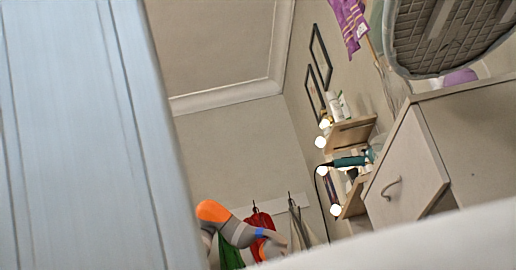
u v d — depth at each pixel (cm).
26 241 33.6
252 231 353.0
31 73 37.6
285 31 430.1
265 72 477.8
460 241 17.0
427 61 150.2
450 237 17.1
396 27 134.8
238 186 455.4
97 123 36.8
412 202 171.4
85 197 34.8
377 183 195.4
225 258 420.1
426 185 160.0
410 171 168.0
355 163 275.2
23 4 39.6
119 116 37.3
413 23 135.1
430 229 17.4
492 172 151.6
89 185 35.1
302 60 411.0
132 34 39.9
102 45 39.2
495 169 151.9
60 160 35.5
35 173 34.9
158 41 412.6
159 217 35.0
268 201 449.5
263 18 420.4
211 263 431.7
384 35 135.5
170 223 34.9
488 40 149.4
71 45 38.9
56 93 37.3
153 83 38.6
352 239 17.8
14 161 35.5
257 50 450.3
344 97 343.0
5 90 37.3
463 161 152.5
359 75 312.7
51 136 36.0
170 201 35.5
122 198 35.1
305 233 432.6
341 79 341.4
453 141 154.6
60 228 33.8
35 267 32.8
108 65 38.7
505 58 188.3
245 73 471.8
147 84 38.5
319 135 410.1
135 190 35.4
